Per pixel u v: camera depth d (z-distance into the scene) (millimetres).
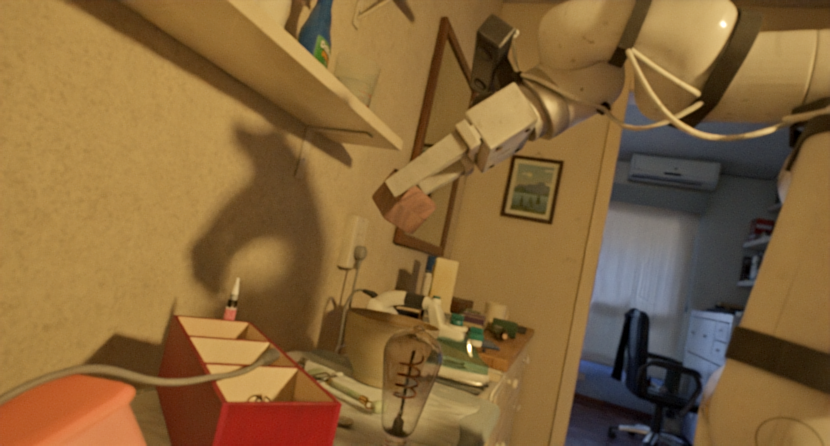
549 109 468
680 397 3578
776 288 288
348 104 742
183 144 662
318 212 1038
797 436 268
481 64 505
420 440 559
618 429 3784
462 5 1737
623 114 2076
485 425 677
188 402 392
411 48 1362
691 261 4823
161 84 612
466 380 944
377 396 693
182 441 380
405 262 1647
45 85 485
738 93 403
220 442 316
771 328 285
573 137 2145
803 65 375
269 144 839
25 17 458
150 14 554
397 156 1407
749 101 402
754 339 289
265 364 415
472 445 586
